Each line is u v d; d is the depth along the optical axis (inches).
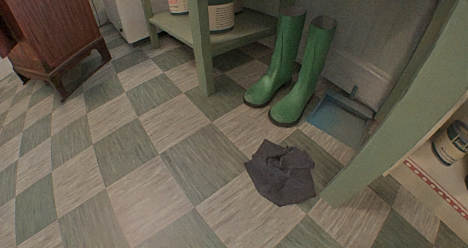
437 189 14.81
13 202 16.43
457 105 10.58
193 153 24.33
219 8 25.00
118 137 25.75
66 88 35.07
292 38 25.05
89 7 30.52
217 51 28.15
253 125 27.52
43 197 18.00
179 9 35.29
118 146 24.68
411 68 19.45
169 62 39.40
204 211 19.38
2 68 42.72
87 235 15.99
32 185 18.85
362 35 25.80
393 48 22.54
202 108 29.75
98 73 38.29
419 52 17.48
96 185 20.39
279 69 29.02
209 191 20.98
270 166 21.40
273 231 17.92
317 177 21.99
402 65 22.57
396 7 18.85
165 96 31.75
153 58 41.05
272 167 21.43
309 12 31.38
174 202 19.90
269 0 36.75
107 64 40.88
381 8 20.75
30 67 28.53
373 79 27.63
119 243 16.07
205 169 22.85
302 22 23.88
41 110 30.12
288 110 26.71
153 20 36.38
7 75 45.48
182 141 25.56
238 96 31.64
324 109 29.81
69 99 32.20
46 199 17.90
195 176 22.19
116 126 27.19
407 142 9.26
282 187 21.13
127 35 41.77
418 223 16.32
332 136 26.11
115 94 32.56
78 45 31.62
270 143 25.40
